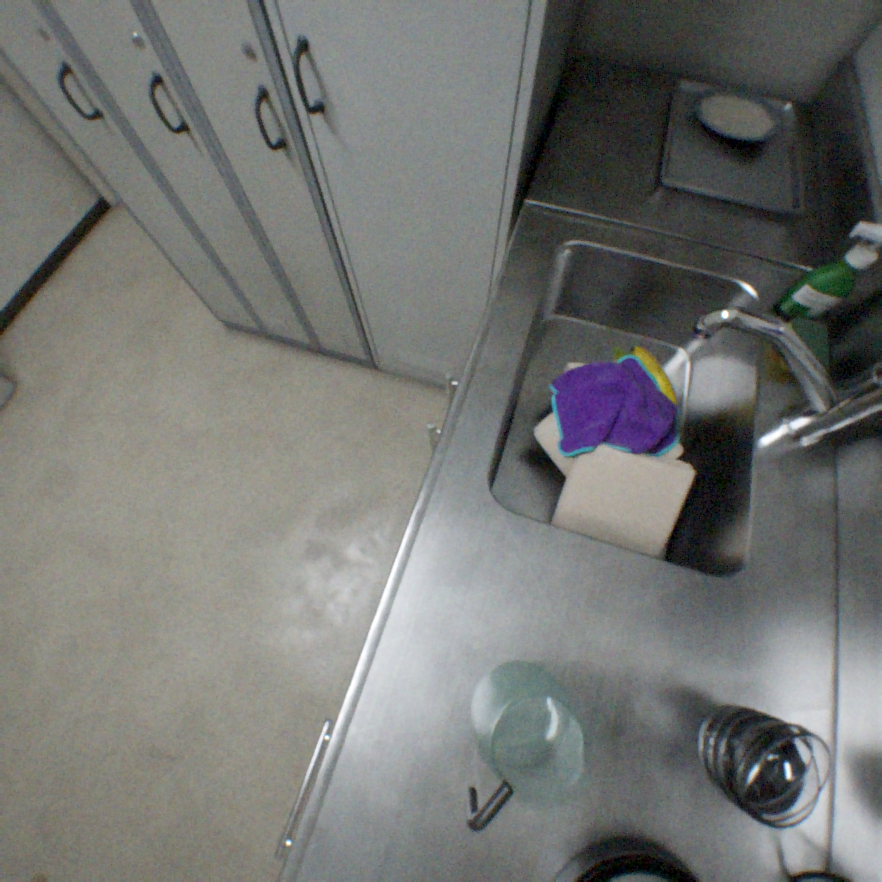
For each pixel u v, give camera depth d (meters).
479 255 0.858
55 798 1.058
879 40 0.640
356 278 1.066
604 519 0.588
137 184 0.993
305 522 1.339
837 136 0.674
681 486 0.548
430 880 0.361
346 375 1.545
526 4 0.465
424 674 0.426
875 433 0.456
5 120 1.447
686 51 0.793
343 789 0.389
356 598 1.248
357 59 0.581
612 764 0.392
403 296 1.072
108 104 0.789
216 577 1.278
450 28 0.511
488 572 0.464
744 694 0.411
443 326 1.136
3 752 1.099
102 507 1.371
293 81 0.640
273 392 1.525
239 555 1.303
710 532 0.546
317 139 0.726
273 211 0.934
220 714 1.135
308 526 1.334
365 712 0.414
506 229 0.775
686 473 0.542
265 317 1.430
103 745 1.107
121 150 0.899
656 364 0.672
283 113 0.698
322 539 1.317
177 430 1.474
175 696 1.154
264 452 1.435
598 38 0.823
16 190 1.557
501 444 0.670
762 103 0.752
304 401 1.508
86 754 1.099
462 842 0.372
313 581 1.269
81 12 0.627
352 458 1.420
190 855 1.011
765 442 0.516
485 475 0.507
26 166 1.562
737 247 0.641
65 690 1.161
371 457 1.420
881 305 0.495
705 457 0.616
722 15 0.725
